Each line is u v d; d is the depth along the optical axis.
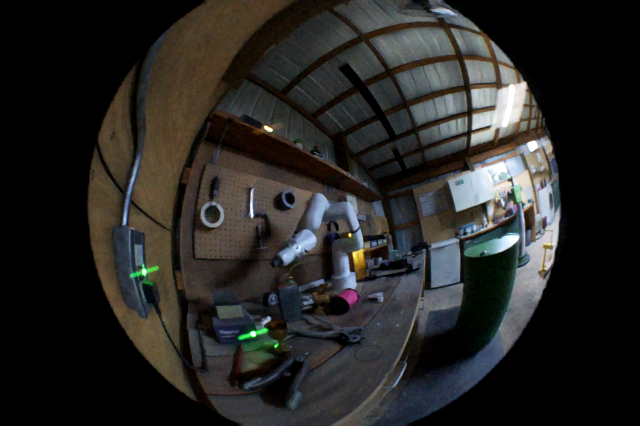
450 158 2.272
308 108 1.720
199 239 0.434
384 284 0.661
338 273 0.681
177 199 0.435
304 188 1.072
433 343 0.489
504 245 0.287
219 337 0.154
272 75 1.157
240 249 0.580
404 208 3.024
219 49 0.101
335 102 1.590
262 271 0.650
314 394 0.055
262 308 0.454
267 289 0.632
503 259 0.234
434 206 2.395
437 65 0.655
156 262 0.146
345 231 1.349
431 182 2.602
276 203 0.819
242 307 0.317
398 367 0.316
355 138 2.265
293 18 0.141
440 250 1.778
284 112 1.413
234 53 0.214
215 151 0.581
